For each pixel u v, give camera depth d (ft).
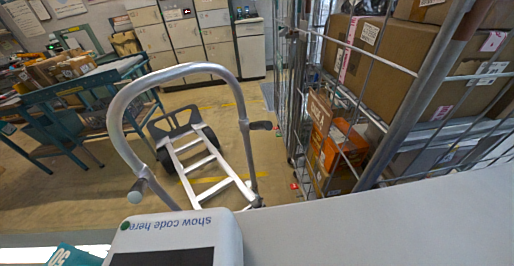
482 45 0.803
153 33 6.969
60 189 4.412
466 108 1.123
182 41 7.362
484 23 0.755
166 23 6.790
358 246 0.530
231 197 3.938
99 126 4.356
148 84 1.188
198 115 4.795
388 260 0.488
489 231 0.501
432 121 1.193
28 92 3.433
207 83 9.060
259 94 7.889
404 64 0.975
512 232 0.486
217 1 6.492
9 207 3.994
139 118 4.612
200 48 7.666
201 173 4.557
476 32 0.760
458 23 0.522
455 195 0.618
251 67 8.585
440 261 0.463
